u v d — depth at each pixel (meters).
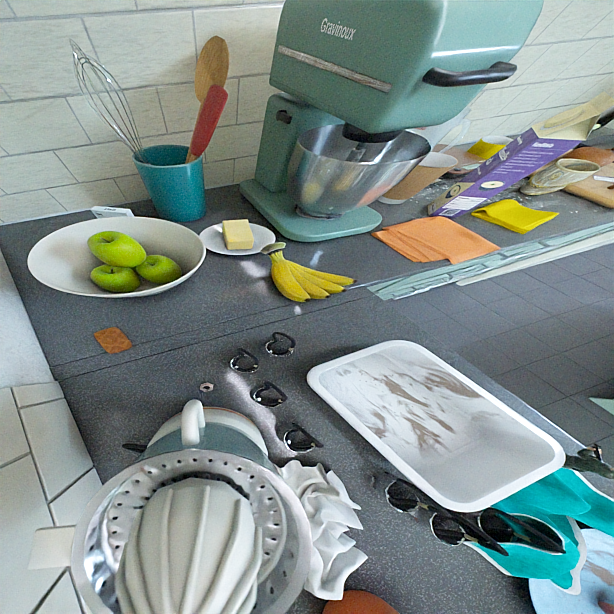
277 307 0.392
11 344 0.310
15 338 0.324
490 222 0.498
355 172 0.312
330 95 0.277
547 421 0.302
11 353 0.299
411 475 0.228
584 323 1.322
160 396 0.319
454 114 0.263
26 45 0.268
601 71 0.551
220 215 0.512
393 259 0.445
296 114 0.340
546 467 0.231
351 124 0.286
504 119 0.620
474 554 0.239
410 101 0.235
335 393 0.314
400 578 0.231
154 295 0.404
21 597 0.150
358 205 0.389
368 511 0.257
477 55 0.206
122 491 0.152
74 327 0.373
